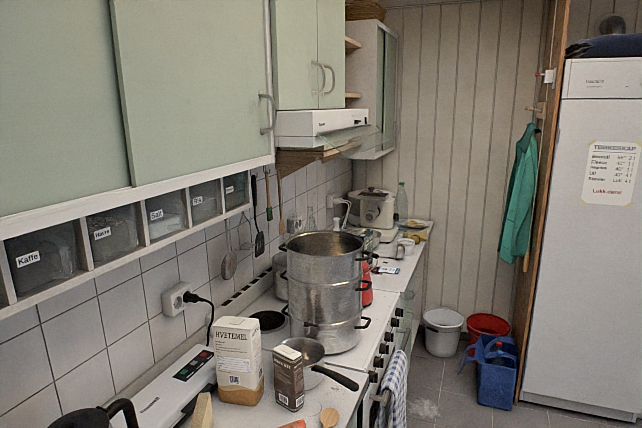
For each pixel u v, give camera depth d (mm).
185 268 1322
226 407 1107
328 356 1332
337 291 1267
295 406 1080
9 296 596
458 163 2701
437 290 2975
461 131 2644
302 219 2195
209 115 888
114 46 656
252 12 1012
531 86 2433
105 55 651
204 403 986
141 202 829
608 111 1813
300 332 1333
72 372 958
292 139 1144
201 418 939
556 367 2185
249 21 1003
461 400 2381
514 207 2325
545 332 2161
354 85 2230
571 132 1889
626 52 1761
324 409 1076
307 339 1288
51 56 568
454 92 2601
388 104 2548
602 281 1996
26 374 852
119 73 665
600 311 2033
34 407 873
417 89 2679
